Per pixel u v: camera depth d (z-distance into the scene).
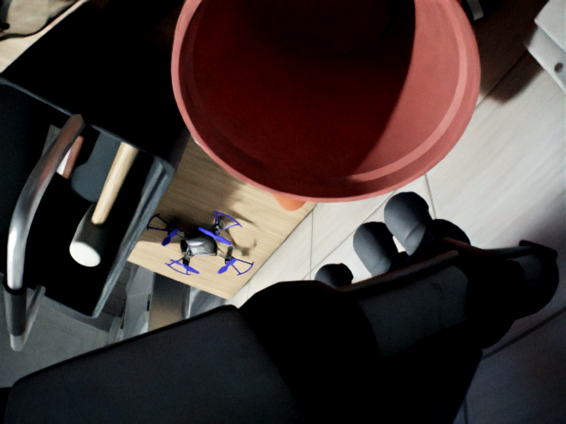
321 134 0.318
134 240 0.409
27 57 0.302
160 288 0.788
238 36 0.327
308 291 0.055
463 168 0.316
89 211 0.563
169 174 0.341
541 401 0.169
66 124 0.293
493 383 0.206
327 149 0.306
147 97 0.359
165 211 0.599
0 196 0.436
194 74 0.239
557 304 0.188
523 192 0.245
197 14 0.206
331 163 0.295
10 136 0.384
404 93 0.302
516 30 0.299
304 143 0.309
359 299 0.060
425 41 0.282
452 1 0.175
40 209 0.600
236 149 0.274
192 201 0.580
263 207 0.577
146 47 0.402
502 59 0.308
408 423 0.061
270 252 0.646
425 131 0.261
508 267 0.063
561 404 0.156
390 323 0.057
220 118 0.270
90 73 0.335
